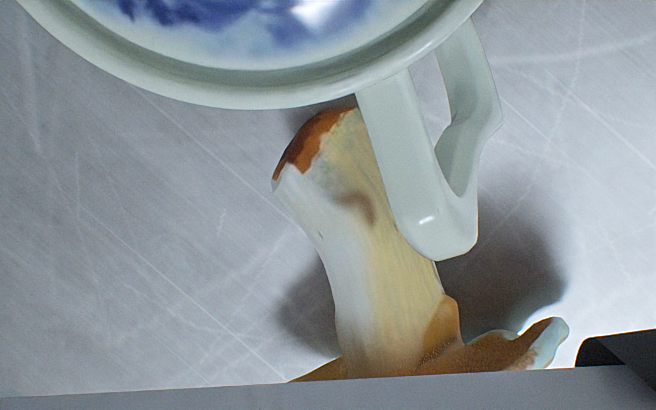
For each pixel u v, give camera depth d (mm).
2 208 326
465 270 307
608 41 284
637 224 296
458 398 69
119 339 331
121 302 328
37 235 326
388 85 213
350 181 285
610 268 300
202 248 319
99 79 310
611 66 286
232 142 308
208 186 313
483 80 263
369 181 285
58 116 315
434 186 214
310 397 70
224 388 72
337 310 290
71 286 329
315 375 313
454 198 219
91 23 208
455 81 263
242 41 200
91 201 321
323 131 287
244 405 69
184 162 312
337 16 196
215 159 311
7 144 320
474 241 222
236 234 316
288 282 317
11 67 313
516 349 288
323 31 198
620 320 304
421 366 282
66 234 325
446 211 214
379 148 216
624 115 288
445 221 215
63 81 312
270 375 326
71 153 318
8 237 328
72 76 311
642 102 287
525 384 70
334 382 72
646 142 289
